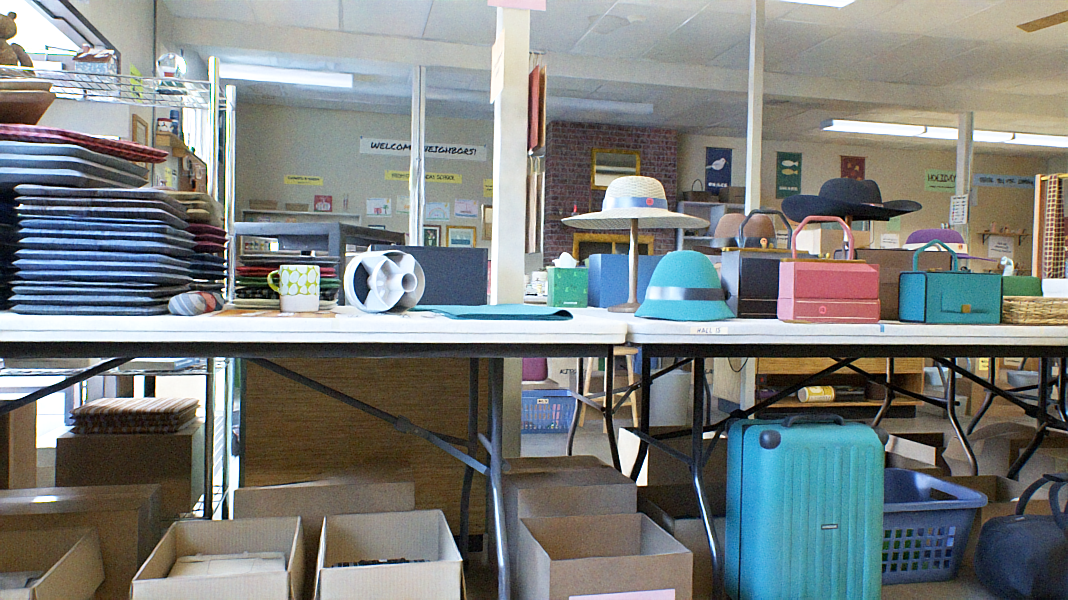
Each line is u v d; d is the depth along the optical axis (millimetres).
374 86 7671
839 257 2078
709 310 1711
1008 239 11113
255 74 7174
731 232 2250
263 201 8622
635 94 7939
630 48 6410
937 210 10835
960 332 1801
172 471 2198
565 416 4518
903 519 2154
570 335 1590
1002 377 7685
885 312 2022
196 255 1795
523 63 2683
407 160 9159
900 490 2529
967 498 2304
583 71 6632
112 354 1438
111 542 1854
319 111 8920
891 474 2547
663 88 6922
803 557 1815
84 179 1427
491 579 2159
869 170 10577
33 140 1412
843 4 5089
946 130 9182
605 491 2028
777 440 1793
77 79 2222
